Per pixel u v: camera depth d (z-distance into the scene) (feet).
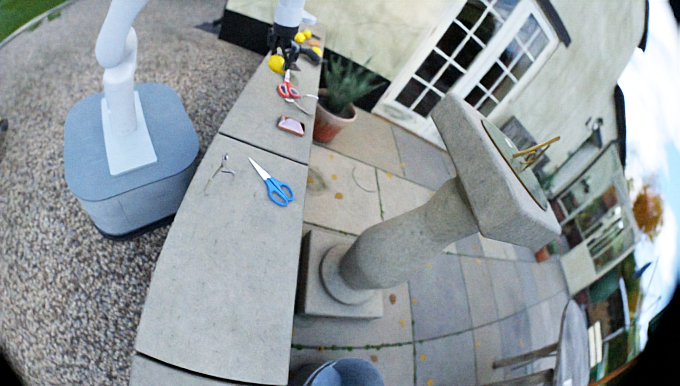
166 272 0.963
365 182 5.068
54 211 1.490
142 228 2.054
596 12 2.977
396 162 6.197
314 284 2.759
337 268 2.817
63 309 0.942
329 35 5.743
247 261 1.239
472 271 4.660
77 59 2.901
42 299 0.782
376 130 6.850
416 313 3.330
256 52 6.121
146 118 2.071
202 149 3.337
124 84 1.438
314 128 4.992
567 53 4.656
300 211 1.652
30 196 1.282
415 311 3.354
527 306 4.620
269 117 2.181
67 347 0.673
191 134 2.252
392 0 4.933
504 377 2.561
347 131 6.081
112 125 1.621
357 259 2.341
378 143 6.407
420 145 7.674
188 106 3.743
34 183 1.406
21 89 1.643
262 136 1.976
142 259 1.943
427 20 5.181
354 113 5.076
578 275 6.840
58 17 3.088
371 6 5.106
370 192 4.926
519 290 4.984
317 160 4.844
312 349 2.370
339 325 2.753
